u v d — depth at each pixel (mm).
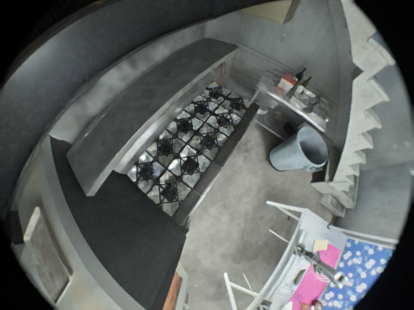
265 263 1271
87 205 346
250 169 1780
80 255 181
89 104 470
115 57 420
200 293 1130
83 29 221
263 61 1337
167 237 606
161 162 913
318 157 1124
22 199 202
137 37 433
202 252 1367
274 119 1766
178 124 1067
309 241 737
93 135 440
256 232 1450
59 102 310
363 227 826
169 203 828
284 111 1786
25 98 171
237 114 1095
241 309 996
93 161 396
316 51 800
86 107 463
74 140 484
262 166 1795
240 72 1738
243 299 1068
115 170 768
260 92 1818
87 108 471
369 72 290
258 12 494
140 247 393
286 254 719
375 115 426
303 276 617
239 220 1520
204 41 739
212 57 635
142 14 354
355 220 1015
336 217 1397
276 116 1797
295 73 1177
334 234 716
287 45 972
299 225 804
